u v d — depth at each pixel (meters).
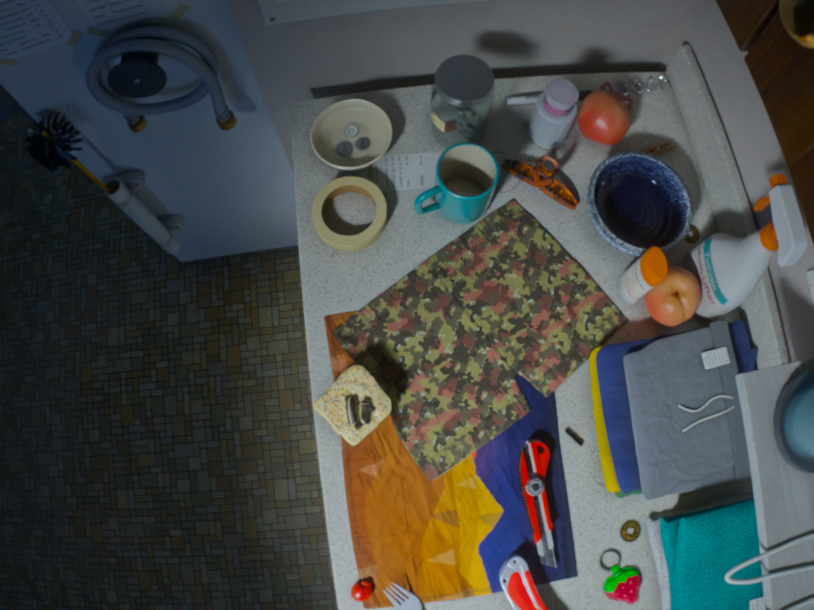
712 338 0.769
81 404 1.651
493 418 0.789
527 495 0.751
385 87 1.007
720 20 0.763
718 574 0.643
